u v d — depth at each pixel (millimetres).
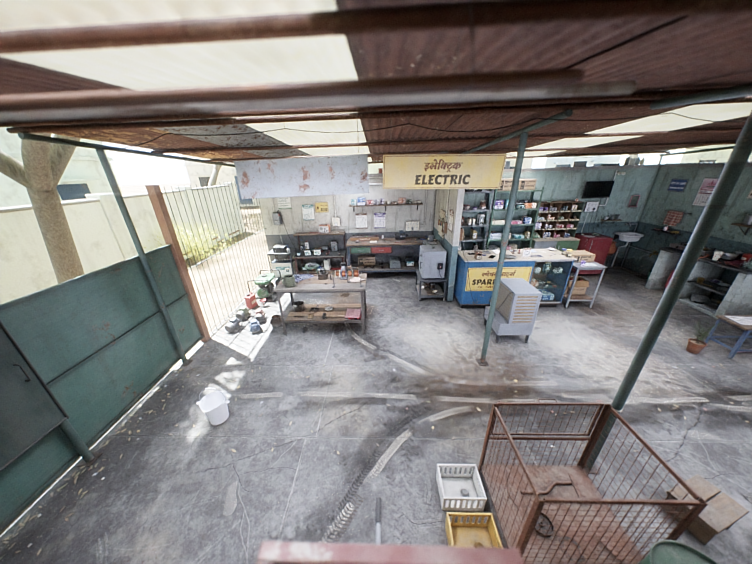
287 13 517
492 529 1729
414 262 6291
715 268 4375
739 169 1221
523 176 5524
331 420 2641
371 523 1863
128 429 2620
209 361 3534
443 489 1895
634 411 2627
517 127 2599
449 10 504
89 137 2398
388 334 3979
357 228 6080
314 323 4333
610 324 4039
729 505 1729
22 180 2712
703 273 4417
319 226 5875
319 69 964
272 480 2144
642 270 5755
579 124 2515
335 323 4310
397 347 3684
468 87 513
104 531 1869
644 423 2504
